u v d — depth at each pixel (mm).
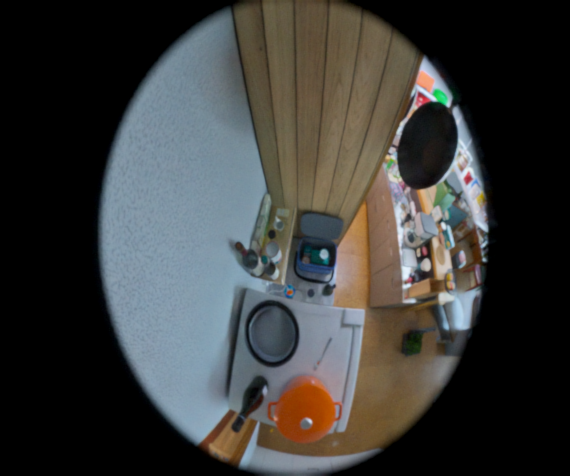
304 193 820
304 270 1162
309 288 1143
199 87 204
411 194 1445
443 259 916
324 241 1082
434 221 961
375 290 1678
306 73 325
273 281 725
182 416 171
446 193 857
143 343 133
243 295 667
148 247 169
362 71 273
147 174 148
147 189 154
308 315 576
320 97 384
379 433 967
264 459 793
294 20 193
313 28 205
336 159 583
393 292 1251
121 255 109
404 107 301
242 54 279
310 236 1083
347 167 601
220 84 265
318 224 985
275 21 196
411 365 1362
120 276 105
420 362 1338
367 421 1124
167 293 217
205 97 234
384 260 1568
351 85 324
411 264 1134
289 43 252
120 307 97
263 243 797
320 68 303
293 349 521
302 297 1107
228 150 395
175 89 147
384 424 1027
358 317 546
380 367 1464
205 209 337
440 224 984
